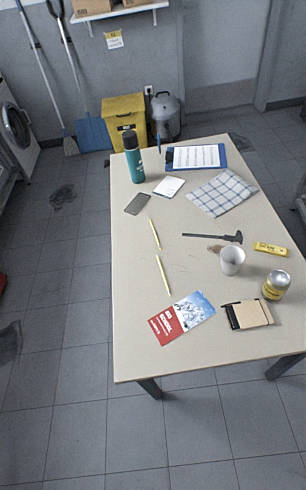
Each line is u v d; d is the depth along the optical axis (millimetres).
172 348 744
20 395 1397
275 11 2357
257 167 2365
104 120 2748
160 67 2539
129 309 838
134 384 1360
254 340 729
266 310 766
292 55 2564
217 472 1105
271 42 2506
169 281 885
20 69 2443
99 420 1279
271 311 775
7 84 2531
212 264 906
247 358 702
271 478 1073
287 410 1209
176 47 2422
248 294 819
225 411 1237
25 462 1210
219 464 1120
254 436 1165
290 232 1855
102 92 2669
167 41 2379
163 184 1212
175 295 849
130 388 1351
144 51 2423
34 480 1165
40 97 2651
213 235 982
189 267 910
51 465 1191
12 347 1573
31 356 1524
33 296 1788
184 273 897
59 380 1420
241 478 1084
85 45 2345
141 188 1223
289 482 1059
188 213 1079
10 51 2328
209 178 1206
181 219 1062
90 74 2530
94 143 2872
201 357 719
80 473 1160
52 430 1277
